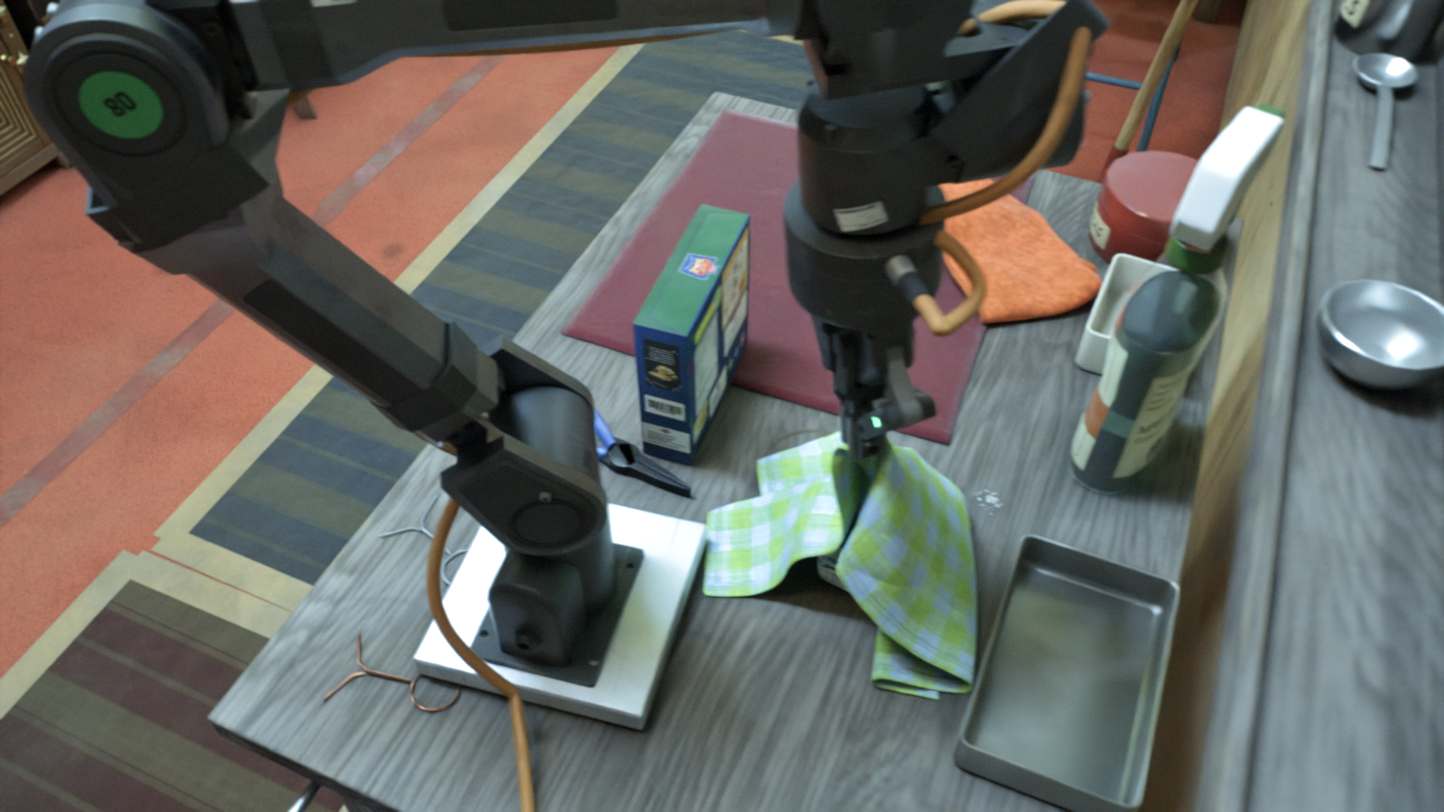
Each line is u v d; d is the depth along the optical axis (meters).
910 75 0.422
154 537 1.681
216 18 0.379
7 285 2.080
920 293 0.469
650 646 0.667
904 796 0.624
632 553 0.707
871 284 0.495
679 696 0.667
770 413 0.824
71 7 0.363
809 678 0.675
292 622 0.701
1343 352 0.473
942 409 0.824
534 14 0.393
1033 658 0.682
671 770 0.635
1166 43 1.868
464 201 2.255
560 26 0.397
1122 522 0.755
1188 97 2.527
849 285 0.497
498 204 2.246
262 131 0.417
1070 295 0.888
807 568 0.730
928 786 0.628
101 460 1.785
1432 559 0.424
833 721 0.656
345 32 0.386
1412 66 0.675
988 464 0.791
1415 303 0.493
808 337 0.876
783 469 0.774
